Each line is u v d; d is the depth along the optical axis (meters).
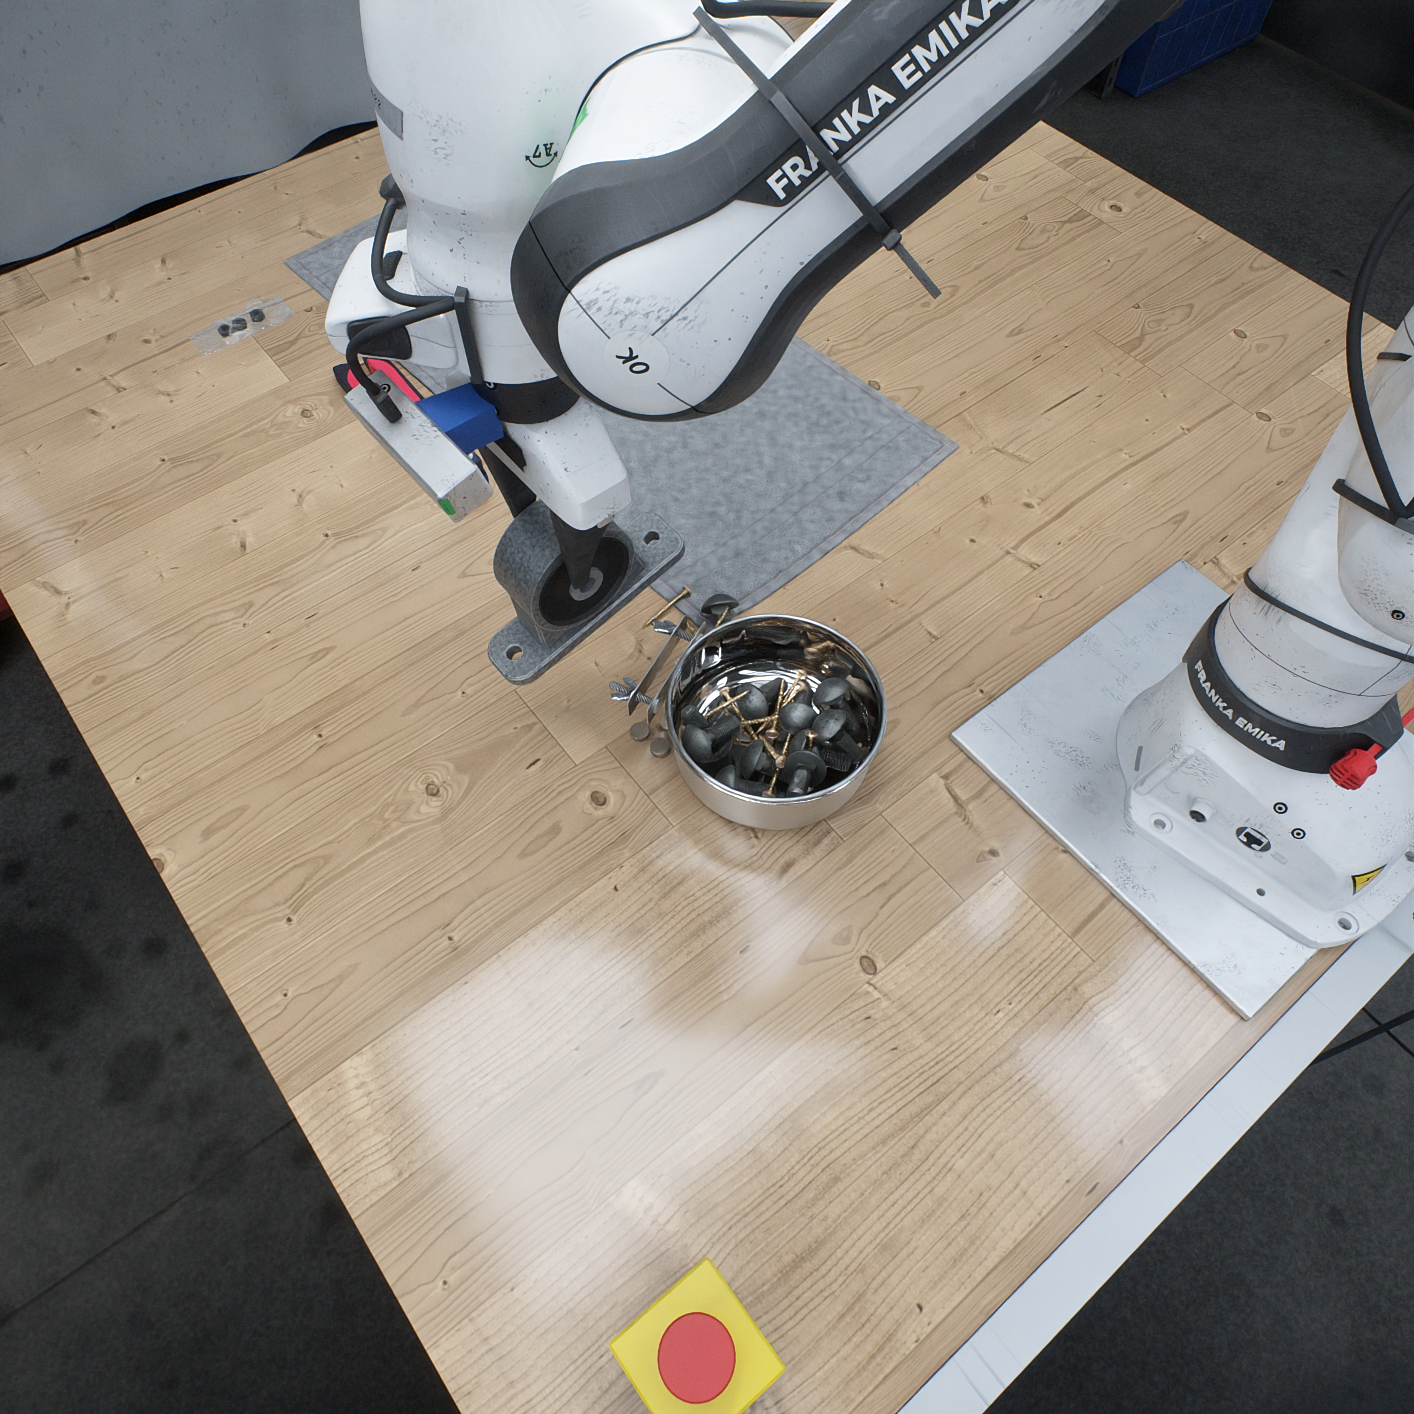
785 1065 0.687
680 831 0.774
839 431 0.982
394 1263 0.627
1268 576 0.616
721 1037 0.696
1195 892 0.741
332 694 0.835
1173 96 2.760
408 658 0.853
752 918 0.739
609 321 0.356
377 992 0.711
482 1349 0.604
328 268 1.103
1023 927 0.736
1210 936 0.724
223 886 0.750
